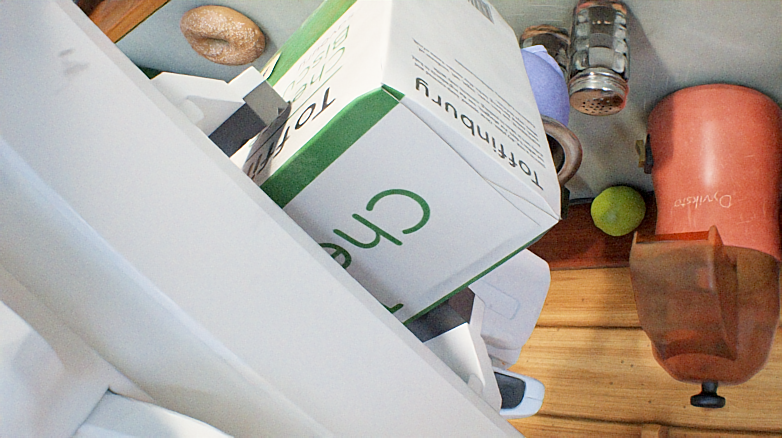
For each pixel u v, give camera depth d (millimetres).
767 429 612
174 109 116
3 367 59
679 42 498
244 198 117
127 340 87
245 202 117
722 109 515
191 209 106
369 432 110
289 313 111
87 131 97
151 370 87
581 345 821
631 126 653
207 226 107
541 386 338
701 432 663
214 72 713
